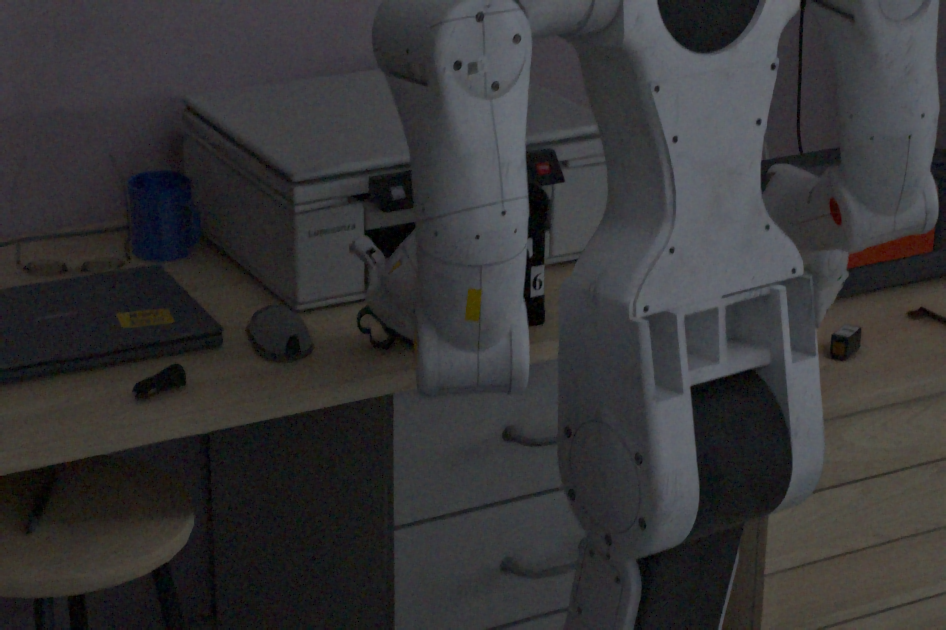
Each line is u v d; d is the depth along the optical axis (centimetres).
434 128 173.0
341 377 243.0
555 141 270.8
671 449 188.9
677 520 191.1
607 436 193.3
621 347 188.7
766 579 273.3
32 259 276.0
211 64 290.9
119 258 276.6
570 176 271.4
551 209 272.1
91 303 255.8
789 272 195.7
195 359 247.2
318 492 272.6
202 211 282.1
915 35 200.0
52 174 285.4
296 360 247.2
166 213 272.9
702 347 194.9
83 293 258.7
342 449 263.2
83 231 284.2
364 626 266.7
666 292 188.1
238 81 293.6
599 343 191.4
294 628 288.7
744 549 275.7
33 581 236.5
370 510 258.7
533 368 255.8
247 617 304.7
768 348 196.4
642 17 180.4
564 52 316.9
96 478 258.9
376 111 275.7
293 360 247.2
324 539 273.5
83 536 245.5
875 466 275.7
